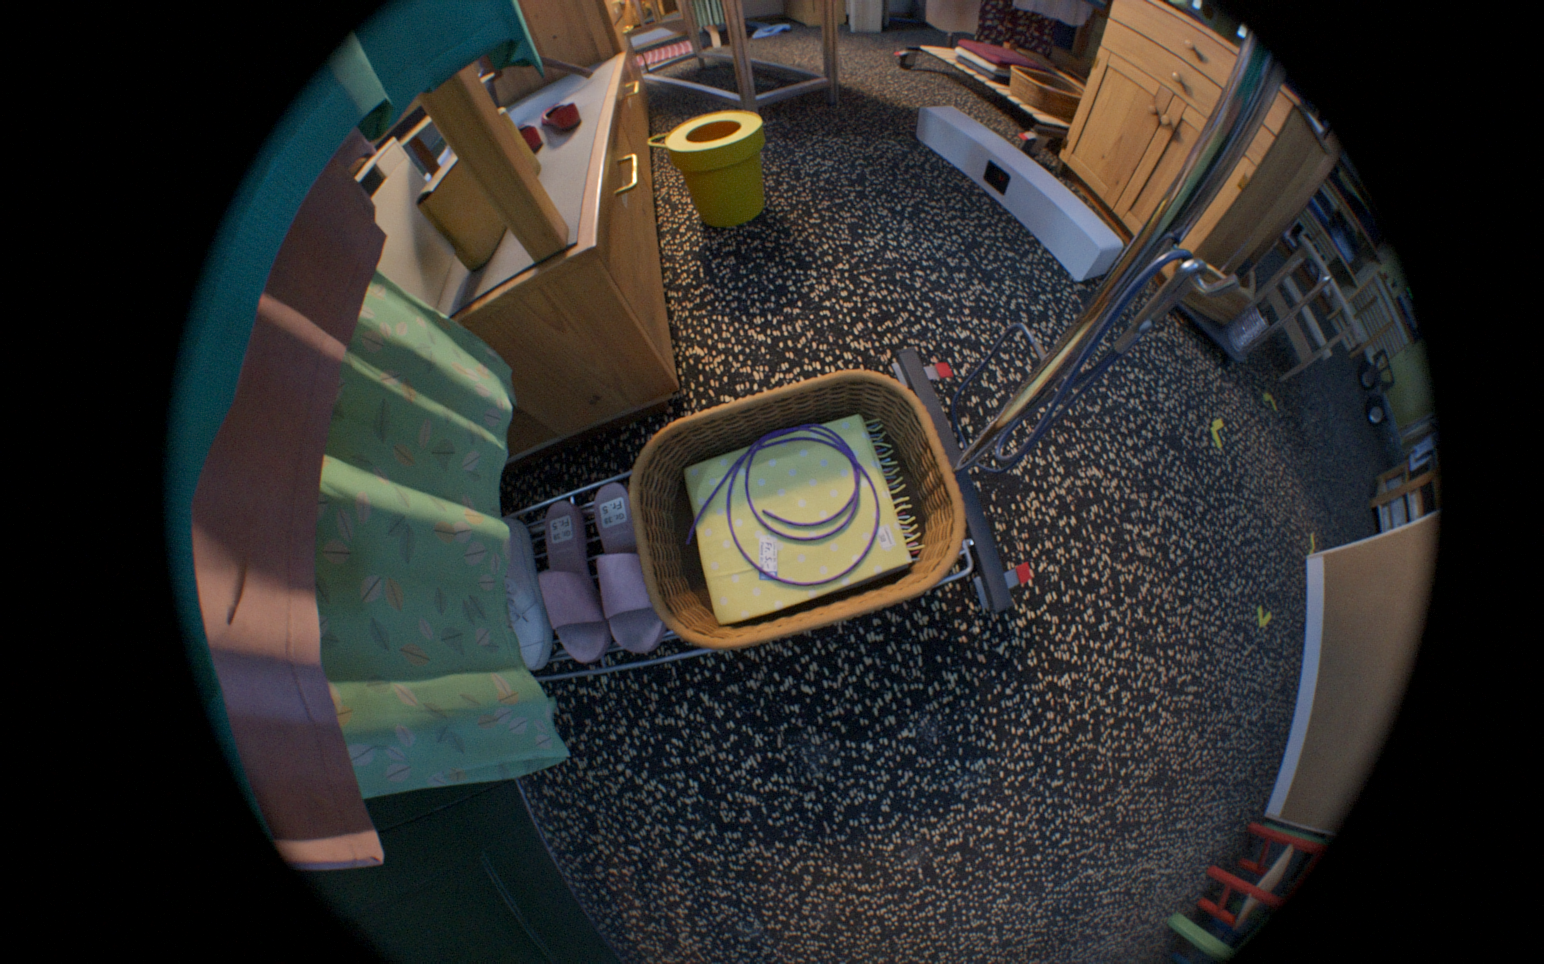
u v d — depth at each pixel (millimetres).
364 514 152
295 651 50
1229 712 506
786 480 557
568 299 413
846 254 872
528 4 321
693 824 574
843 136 1040
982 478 716
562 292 399
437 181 232
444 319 275
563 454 780
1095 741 561
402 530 188
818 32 1579
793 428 576
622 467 763
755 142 697
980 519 579
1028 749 576
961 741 595
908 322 811
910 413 526
